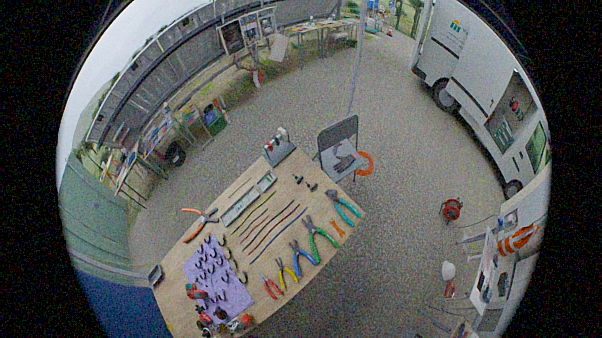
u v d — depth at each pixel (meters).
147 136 1.490
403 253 1.281
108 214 0.928
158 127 1.596
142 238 1.405
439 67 1.795
